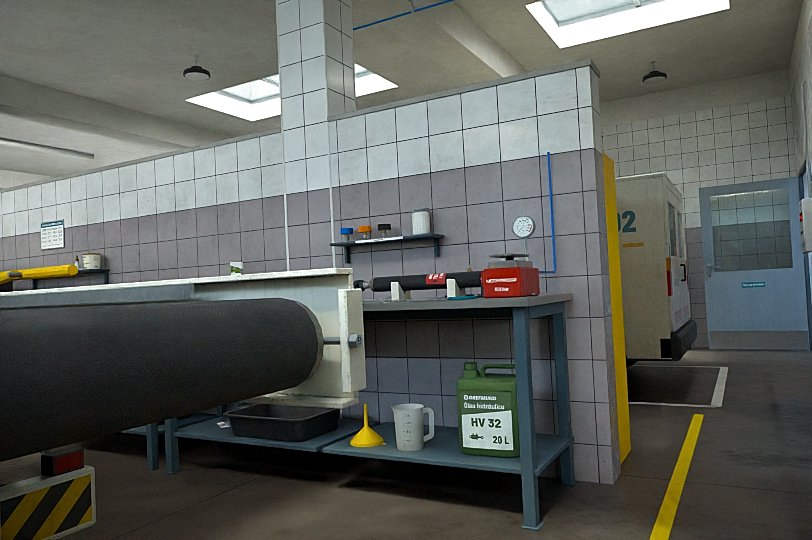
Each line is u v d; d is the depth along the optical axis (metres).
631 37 6.361
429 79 7.343
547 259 2.998
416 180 3.355
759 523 2.325
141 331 0.844
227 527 2.547
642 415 4.239
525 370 2.389
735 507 2.496
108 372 0.777
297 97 3.762
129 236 4.536
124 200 4.564
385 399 3.451
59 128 8.627
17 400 0.679
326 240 3.653
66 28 5.522
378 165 3.475
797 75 6.606
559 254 2.970
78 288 1.584
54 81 6.811
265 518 2.629
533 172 3.033
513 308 2.414
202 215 4.163
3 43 5.771
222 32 5.763
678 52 6.853
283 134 3.816
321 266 3.671
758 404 4.410
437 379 3.291
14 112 6.820
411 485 2.974
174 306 0.950
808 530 2.242
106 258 4.667
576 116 2.931
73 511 1.810
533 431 2.403
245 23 5.597
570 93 2.945
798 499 2.549
